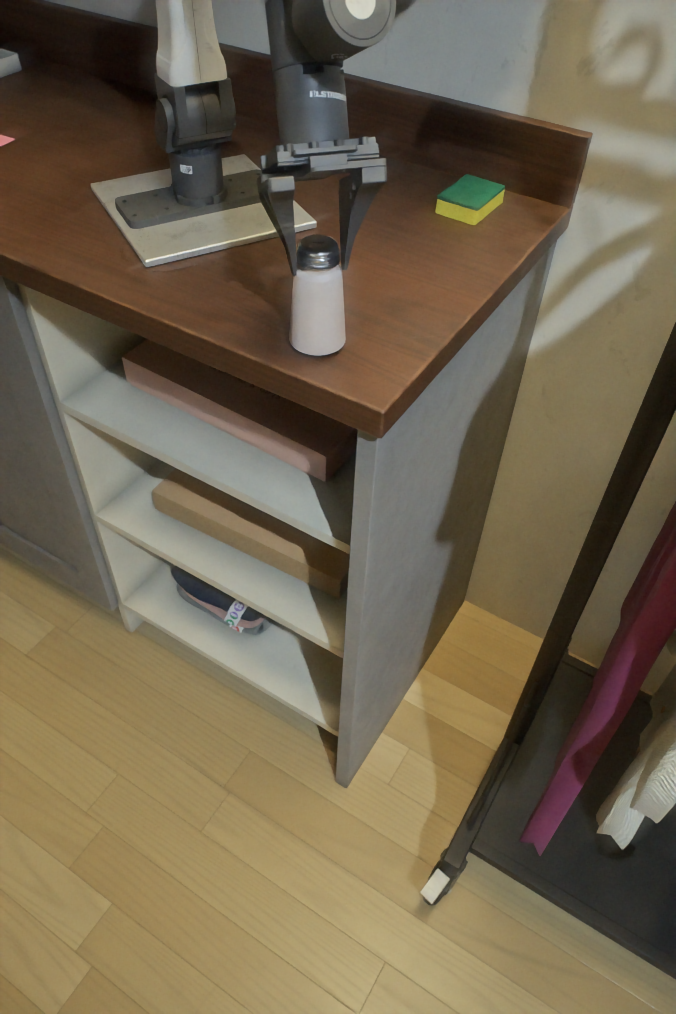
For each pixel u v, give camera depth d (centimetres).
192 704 147.5
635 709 135.4
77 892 124.1
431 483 99.3
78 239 89.9
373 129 106.4
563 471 128.7
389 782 137.9
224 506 126.0
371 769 139.5
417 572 113.9
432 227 94.1
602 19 85.3
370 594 95.8
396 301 82.4
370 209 96.9
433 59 98.0
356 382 72.6
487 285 85.1
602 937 121.5
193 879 125.9
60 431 116.8
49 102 118.9
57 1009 113.1
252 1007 113.9
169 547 126.5
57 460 121.0
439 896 119.7
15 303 99.7
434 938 120.8
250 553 124.5
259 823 132.3
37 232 90.8
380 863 128.3
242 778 137.7
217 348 76.9
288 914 122.6
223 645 144.2
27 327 103.0
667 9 81.5
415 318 80.3
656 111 88.0
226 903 123.5
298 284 70.3
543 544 142.1
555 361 116.1
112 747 141.1
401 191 100.7
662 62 84.8
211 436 108.4
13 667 152.1
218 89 82.5
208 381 108.5
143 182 98.4
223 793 135.8
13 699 147.3
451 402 91.6
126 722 144.6
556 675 139.7
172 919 121.7
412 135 103.8
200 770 138.6
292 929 121.2
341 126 60.2
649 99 87.7
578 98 91.6
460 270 87.2
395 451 80.7
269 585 121.6
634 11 83.2
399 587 107.8
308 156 58.4
